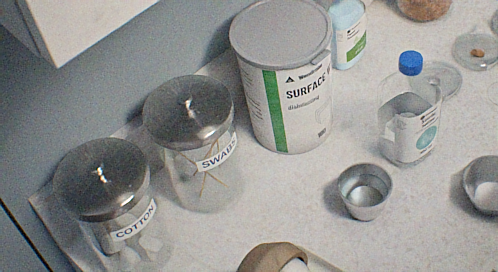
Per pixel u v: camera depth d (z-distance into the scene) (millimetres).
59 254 923
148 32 855
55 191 760
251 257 735
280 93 888
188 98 823
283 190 948
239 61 888
